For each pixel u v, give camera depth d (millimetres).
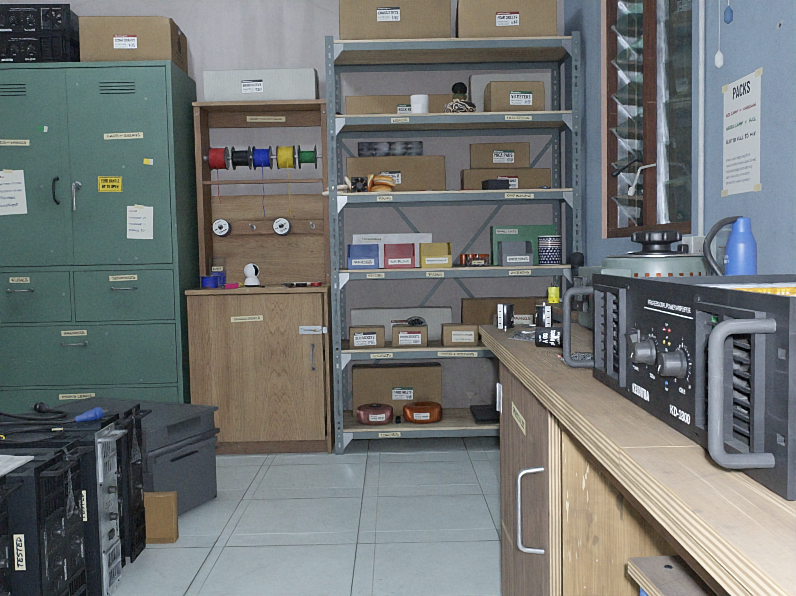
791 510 512
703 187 2332
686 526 526
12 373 3755
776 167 1903
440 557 2516
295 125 4148
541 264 3909
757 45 1987
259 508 3033
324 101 3955
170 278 3733
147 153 3694
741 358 588
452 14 4149
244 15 4140
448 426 3823
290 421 3793
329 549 2602
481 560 2485
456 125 4023
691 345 683
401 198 3733
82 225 3713
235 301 3753
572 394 926
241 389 3781
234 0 4134
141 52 3720
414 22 3706
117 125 3685
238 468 3600
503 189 3794
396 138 4188
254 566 2474
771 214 1932
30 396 3763
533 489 1319
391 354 3780
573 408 852
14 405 3765
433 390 4091
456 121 3713
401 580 2347
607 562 1192
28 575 1874
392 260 3776
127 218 3712
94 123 3683
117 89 3674
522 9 3710
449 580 2340
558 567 1193
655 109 2923
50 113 3678
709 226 2311
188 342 3886
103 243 3720
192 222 4013
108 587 2238
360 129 4092
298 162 3989
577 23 3863
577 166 3925
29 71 3665
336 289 3754
